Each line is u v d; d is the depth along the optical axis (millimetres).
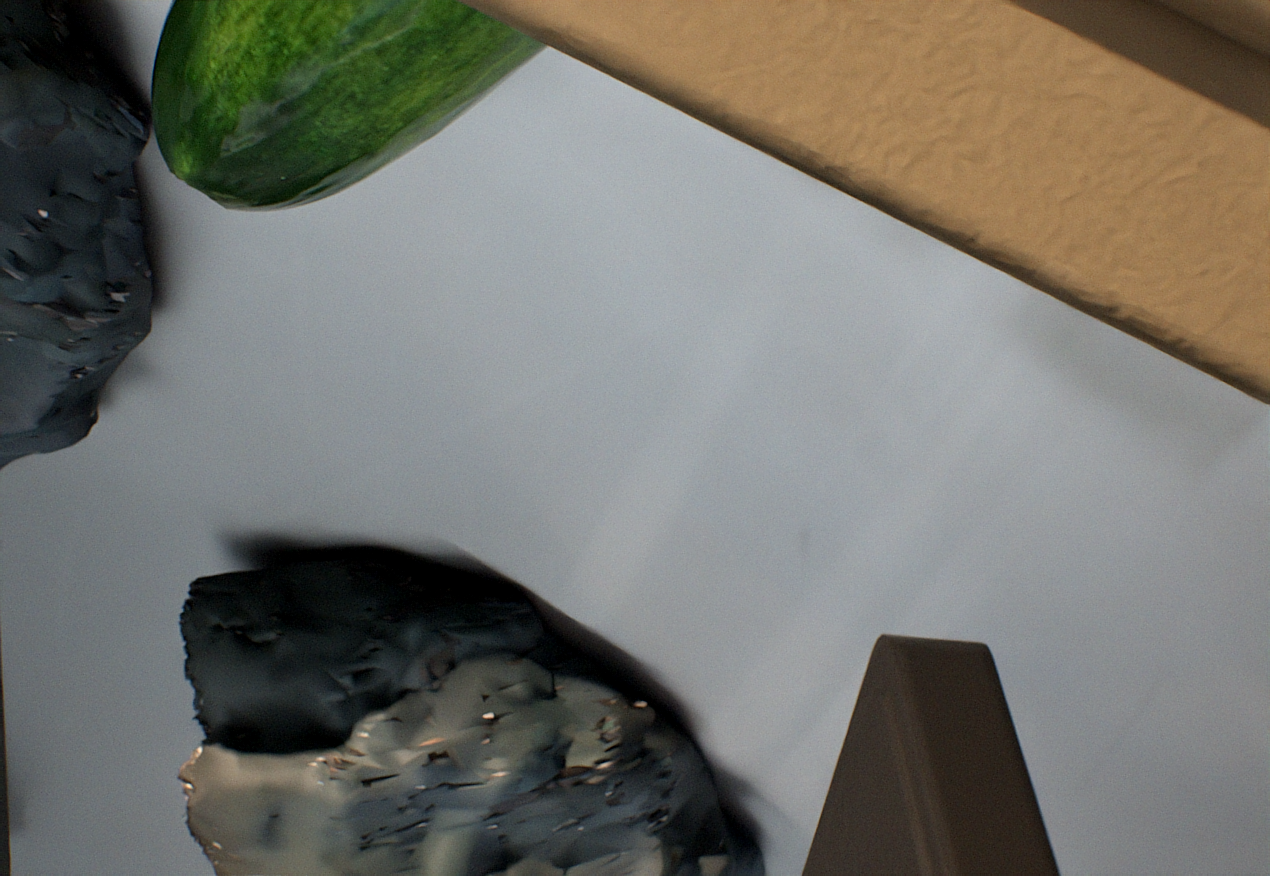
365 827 235
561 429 222
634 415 216
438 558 244
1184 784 224
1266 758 217
